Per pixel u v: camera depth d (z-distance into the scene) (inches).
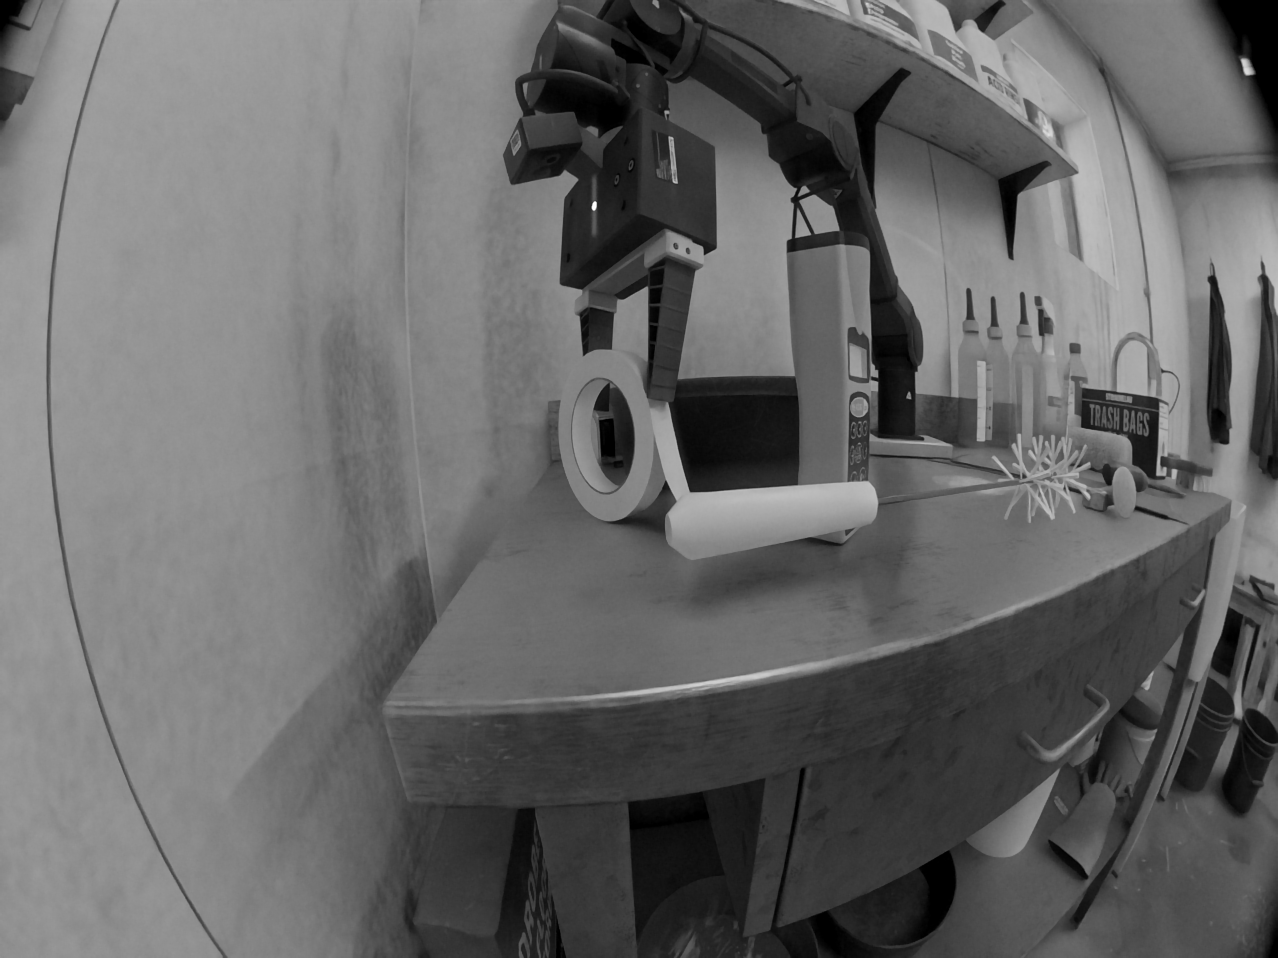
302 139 11.93
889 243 25.79
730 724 4.87
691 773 4.98
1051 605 5.05
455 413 26.90
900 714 5.08
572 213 11.67
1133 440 14.83
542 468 27.96
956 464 17.64
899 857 7.33
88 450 4.48
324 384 16.26
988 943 15.14
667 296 9.26
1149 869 13.07
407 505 25.63
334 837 13.86
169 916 4.77
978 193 24.67
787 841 6.89
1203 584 8.58
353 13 12.75
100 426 4.85
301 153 12.11
